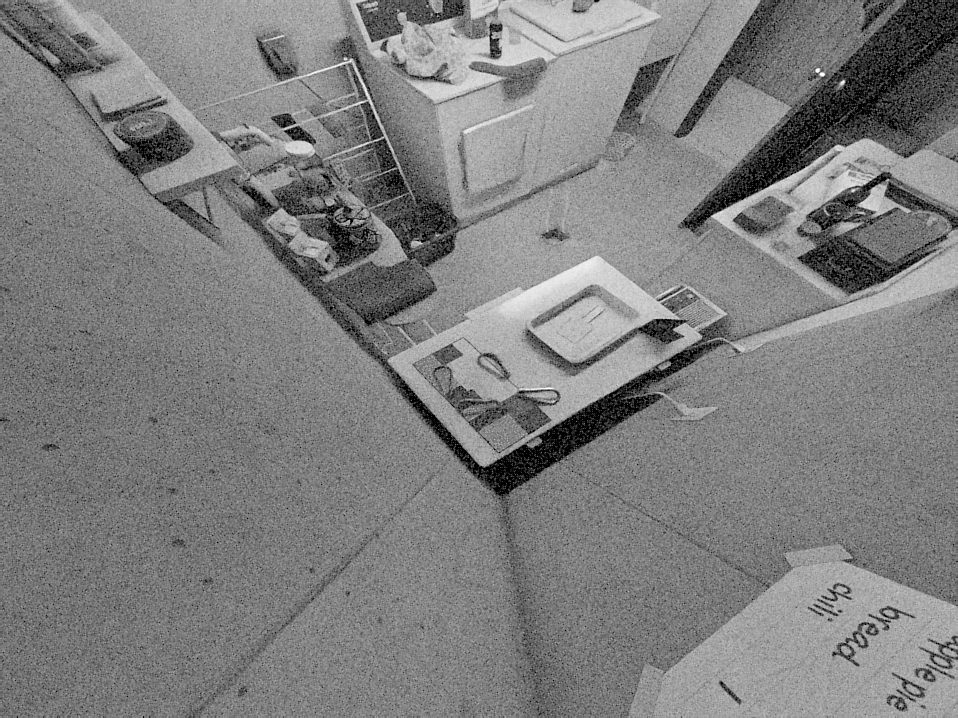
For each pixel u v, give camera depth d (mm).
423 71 1258
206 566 138
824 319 928
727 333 1408
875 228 907
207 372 246
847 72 1247
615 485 603
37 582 96
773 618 227
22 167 255
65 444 130
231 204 1109
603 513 522
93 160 389
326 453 300
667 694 217
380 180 2262
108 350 185
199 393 220
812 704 174
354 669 157
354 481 303
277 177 1132
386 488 349
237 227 852
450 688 199
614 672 254
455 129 1421
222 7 1211
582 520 539
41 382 141
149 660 102
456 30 1415
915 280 812
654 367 980
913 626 183
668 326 942
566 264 2063
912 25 1166
